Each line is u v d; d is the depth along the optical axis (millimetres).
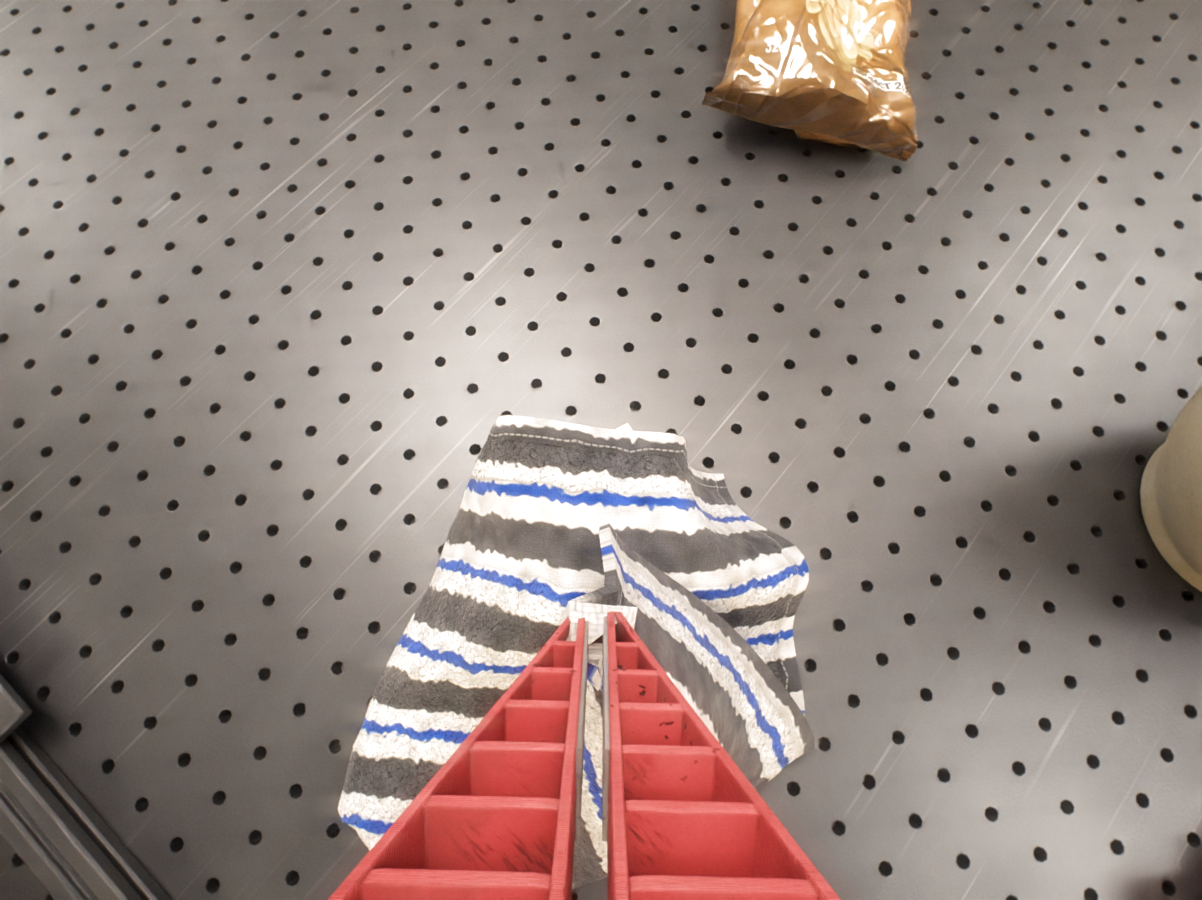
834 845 280
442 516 323
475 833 98
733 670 248
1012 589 312
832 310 355
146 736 294
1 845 282
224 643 306
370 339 351
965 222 371
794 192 378
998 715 295
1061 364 346
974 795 286
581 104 397
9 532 321
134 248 368
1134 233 369
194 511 324
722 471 329
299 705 303
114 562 317
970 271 362
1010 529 320
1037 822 283
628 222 372
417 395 342
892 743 292
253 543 319
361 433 336
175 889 276
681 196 377
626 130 391
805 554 317
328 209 375
